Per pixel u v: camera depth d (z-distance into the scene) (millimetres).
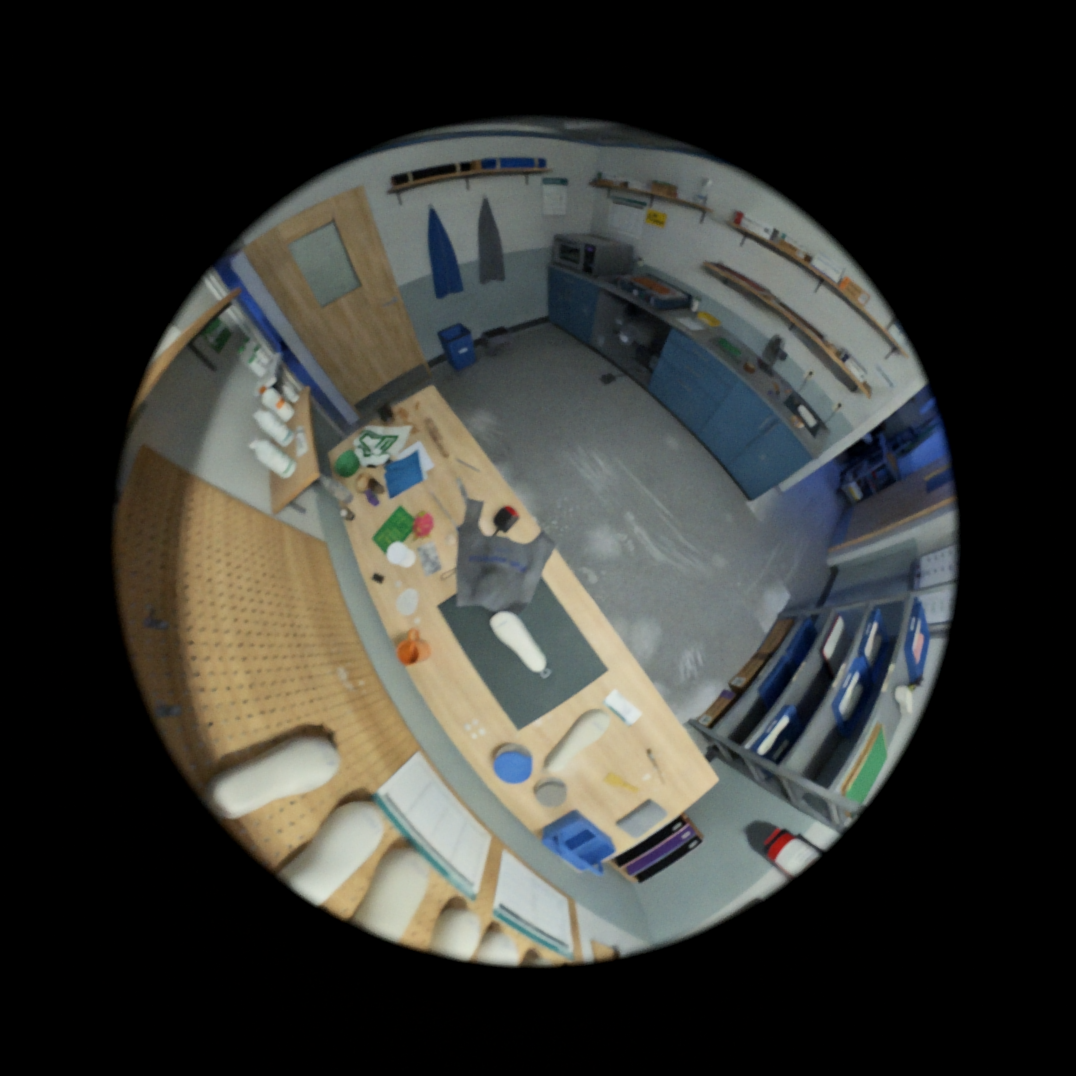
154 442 142
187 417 232
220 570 269
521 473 2000
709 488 1959
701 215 827
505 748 657
